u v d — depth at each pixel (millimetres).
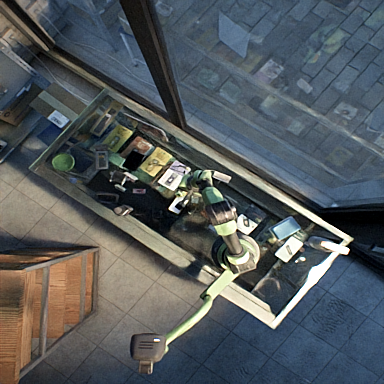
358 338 2184
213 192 925
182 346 2225
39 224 2351
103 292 2283
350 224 1717
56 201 2363
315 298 2222
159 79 1463
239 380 2188
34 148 2410
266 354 2197
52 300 1823
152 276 2281
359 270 2229
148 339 893
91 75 2324
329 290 2223
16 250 2099
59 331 1804
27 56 2433
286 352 2194
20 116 2264
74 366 2240
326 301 2217
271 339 2206
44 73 2467
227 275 1193
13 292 1329
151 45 1138
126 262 2298
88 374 2231
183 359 2216
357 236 1543
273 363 2190
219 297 2248
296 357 2188
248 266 1035
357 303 2207
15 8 1869
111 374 2225
